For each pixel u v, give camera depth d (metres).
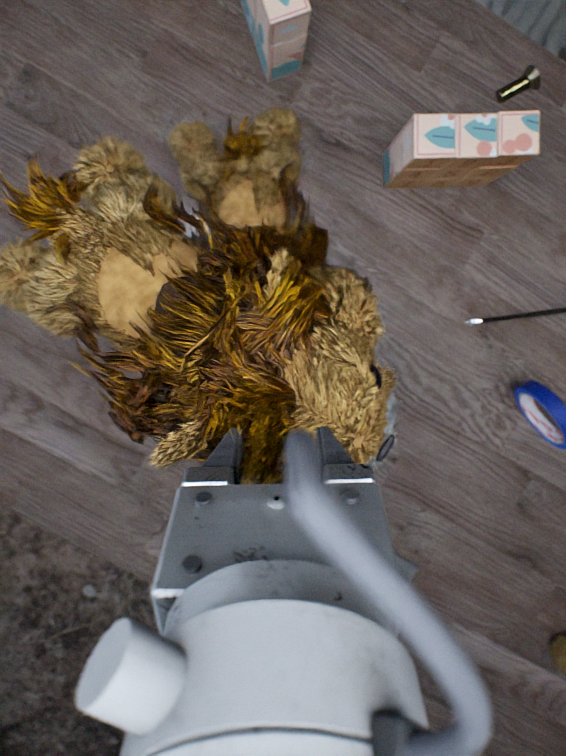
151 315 0.297
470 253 0.690
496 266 0.694
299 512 0.059
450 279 0.693
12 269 0.379
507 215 0.686
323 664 0.109
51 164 0.652
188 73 0.647
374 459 0.329
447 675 0.062
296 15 0.519
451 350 0.704
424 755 0.088
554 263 0.697
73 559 1.538
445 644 0.061
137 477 0.705
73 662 1.577
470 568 0.744
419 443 0.718
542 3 0.938
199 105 0.652
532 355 0.710
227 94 0.652
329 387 0.264
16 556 1.529
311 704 0.102
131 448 0.700
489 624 0.755
